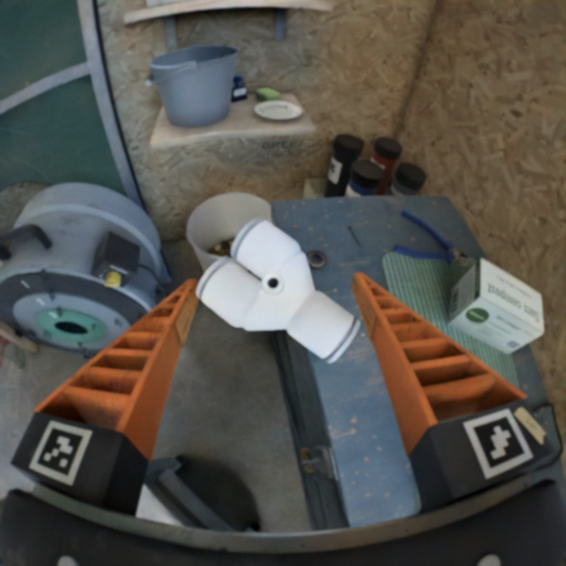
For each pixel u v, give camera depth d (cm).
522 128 39.3
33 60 33.1
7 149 47.4
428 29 53.1
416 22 51.2
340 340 12.4
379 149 78.0
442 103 61.5
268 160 92.1
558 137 31.1
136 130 70.2
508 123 42.6
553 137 32.3
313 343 12.8
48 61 35.6
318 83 69.6
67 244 49.7
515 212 48.3
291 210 49.8
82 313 57.5
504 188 49.9
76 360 86.3
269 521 65.4
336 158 79.8
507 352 36.4
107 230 58.7
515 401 6.1
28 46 29.5
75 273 47.4
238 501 68.3
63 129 51.4
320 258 44.2
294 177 100.9
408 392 7.7
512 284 33.2
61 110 47.2
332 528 36.0
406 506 25.8
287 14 49.7
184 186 93.8
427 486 5.6
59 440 5.6
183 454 74.7
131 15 28.5
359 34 56.0
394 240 47.8
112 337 71.8
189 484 69.8
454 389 7.1
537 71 28.7
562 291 38.0
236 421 82.0
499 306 31.0
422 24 51.6
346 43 58.5
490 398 7.4
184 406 83.0
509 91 38.5
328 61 63.4
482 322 34.8
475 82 47.0
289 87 69.7
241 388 87.7
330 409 32.7
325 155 94.2
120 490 5.3
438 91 61.1
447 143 65.2
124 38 45.1
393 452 29.8
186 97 48.9
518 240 48.9
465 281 38.2
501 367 35.6
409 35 55.4
